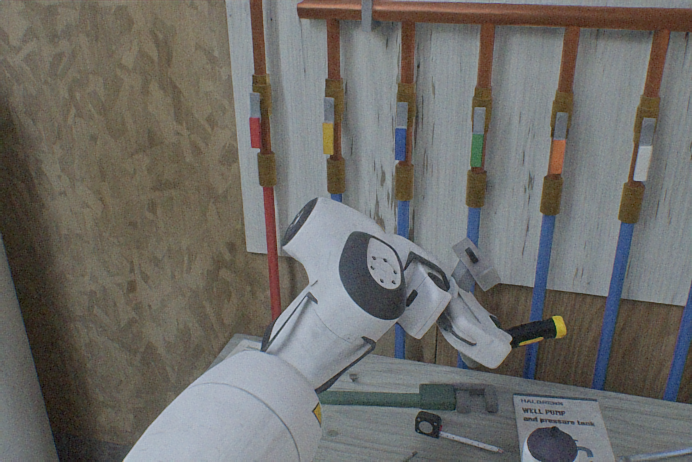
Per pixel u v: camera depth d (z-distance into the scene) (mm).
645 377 1248
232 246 1371
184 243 1400
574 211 1132
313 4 1046
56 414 1738
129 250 1446
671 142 1046
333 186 1165
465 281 826
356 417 1105
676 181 1068
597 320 1225
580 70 1037
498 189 1151
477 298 1272
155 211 1385
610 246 1141
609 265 1156
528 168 1122
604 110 1052
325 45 1126
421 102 1124
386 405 1123
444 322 755
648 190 1086
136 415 1659
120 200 1397
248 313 1432
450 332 747
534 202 1144
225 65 1209
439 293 740
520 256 1192
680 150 1047
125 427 1688
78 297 1544
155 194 1367
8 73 1339
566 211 1136
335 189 1168
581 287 1186
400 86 1067
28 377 1393
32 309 1600
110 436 1718
